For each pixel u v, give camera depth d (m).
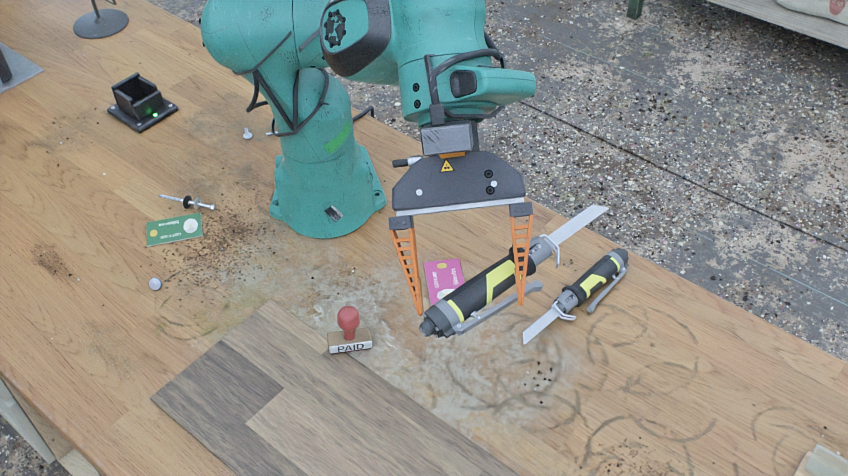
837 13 2.948
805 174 2.705
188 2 3.560
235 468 1.033
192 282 1.253
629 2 3.330
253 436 1.064
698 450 1.036
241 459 1.042
